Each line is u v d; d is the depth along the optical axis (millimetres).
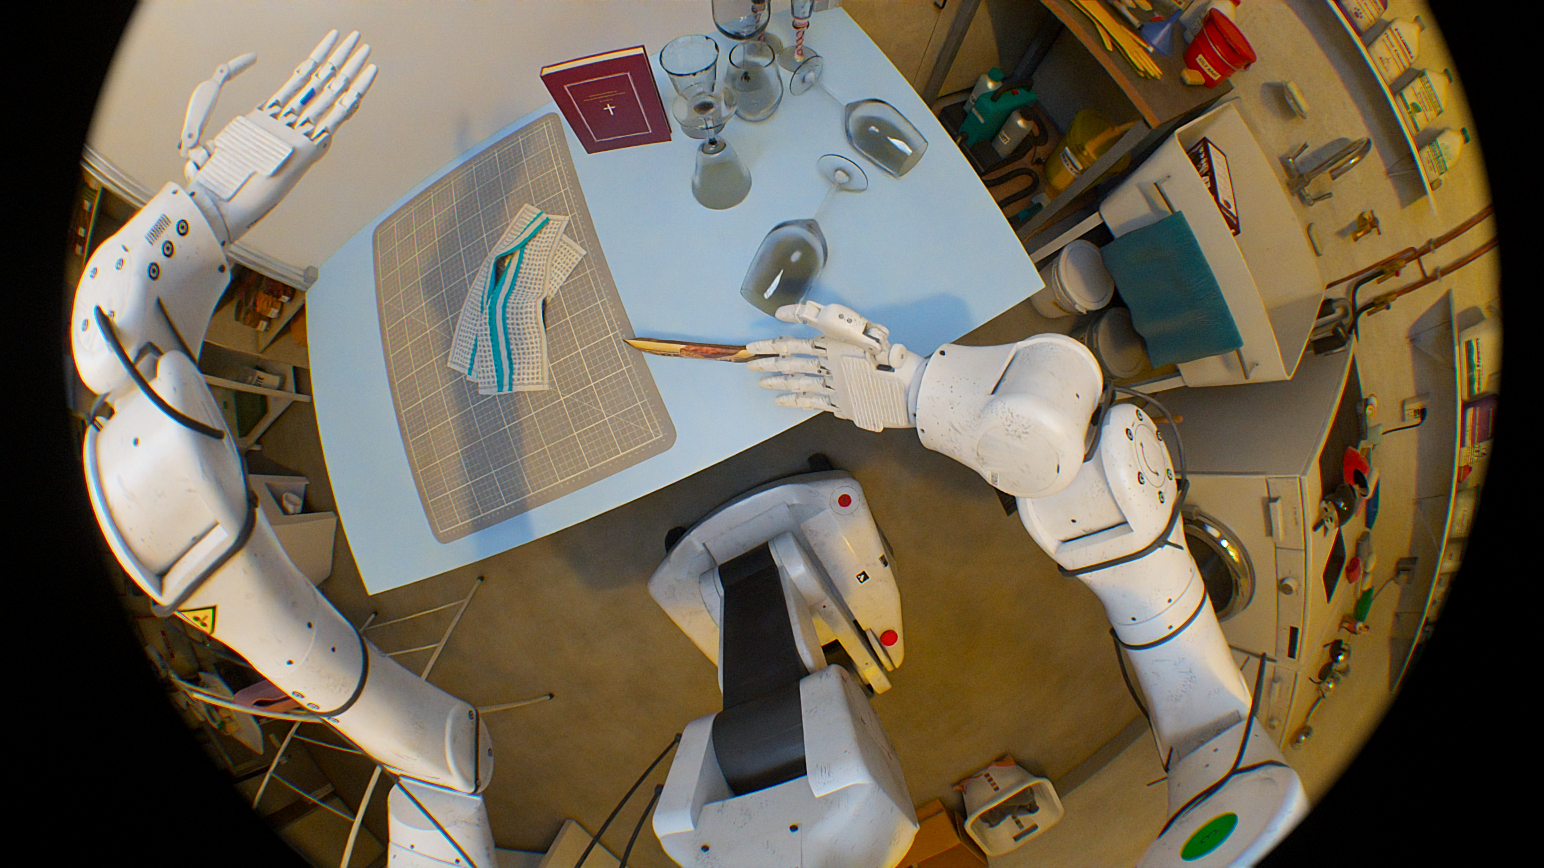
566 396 552
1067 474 214
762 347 414
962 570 1220
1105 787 740
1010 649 1144
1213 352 646
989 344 1387
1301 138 534
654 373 565
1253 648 492
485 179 626
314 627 97
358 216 582
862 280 598
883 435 1318
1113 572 210
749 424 553
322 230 534
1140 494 192
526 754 978
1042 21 1215
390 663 151
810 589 695
